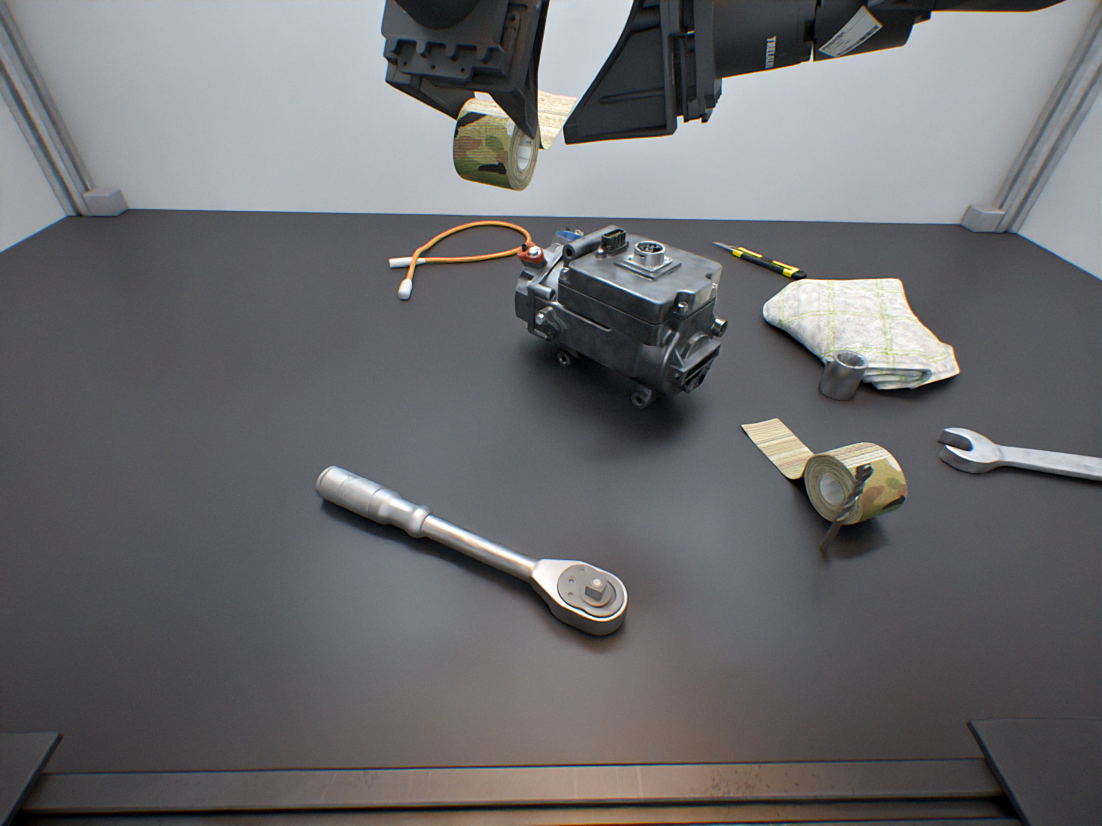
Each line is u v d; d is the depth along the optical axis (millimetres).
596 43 794
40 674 330
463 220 929
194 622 358
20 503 431
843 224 963
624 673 340
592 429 518
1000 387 589
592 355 536
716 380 586
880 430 528
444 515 433
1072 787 258
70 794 251
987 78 834
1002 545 424
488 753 303
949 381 596
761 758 305
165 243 823
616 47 325
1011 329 688
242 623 358
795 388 578
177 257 787
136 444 486
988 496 464
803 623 369
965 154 904
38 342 608
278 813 253
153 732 307
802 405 556
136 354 594
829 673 343
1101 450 514
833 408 553
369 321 662
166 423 509
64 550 398
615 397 558
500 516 434
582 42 793
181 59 795
